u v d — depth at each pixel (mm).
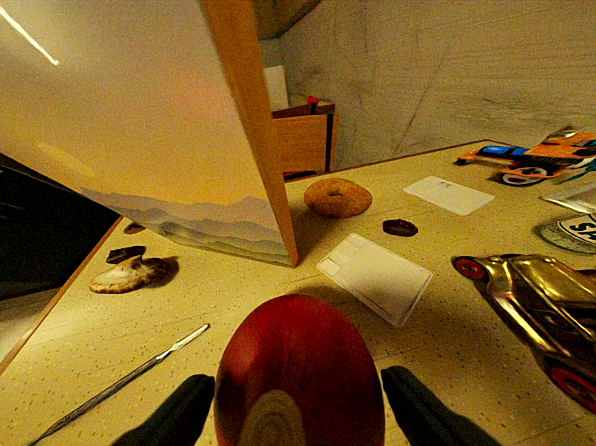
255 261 142
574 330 68
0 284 695
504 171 167
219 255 152
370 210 173
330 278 120
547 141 151
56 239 882
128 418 82
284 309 69
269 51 1055
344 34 488
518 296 85
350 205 151
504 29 218
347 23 462
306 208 188
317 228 163
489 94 254
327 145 406
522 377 77
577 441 64
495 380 77
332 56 580
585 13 168
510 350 84
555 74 196
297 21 717
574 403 70
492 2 219
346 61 523
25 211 815
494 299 93
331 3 490
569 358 69
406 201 177
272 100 668
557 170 154
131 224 203
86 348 107
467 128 295
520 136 240
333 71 607
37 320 126
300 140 408
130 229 195
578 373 67
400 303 102
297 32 754
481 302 101
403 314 100
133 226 199
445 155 242
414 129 392
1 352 684
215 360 95
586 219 104
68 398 90
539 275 80
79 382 95
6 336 731
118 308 125
